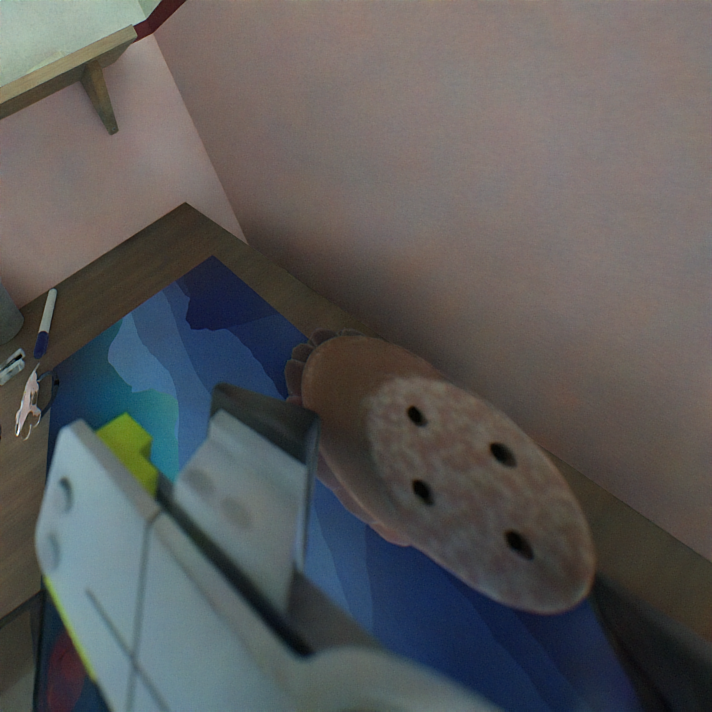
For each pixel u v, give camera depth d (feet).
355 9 0.663
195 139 1.889
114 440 0.256
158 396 0.852
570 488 0.440
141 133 1.771
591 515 0.415
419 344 1.062
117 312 1.264
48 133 1.607
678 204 0.418
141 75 1.718
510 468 0.226
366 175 0.877
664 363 0.517
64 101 1.608
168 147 1.839
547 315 0.642
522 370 0.762
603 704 0.321
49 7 1.517
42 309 1.564
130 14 1.647
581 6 0.404
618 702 0.318
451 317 0.874
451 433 0.245
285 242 1.591
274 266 1.084
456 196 0.681
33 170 1.613
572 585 0.192
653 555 0.374
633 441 0.623
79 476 0.212
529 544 0.207
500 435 0.236
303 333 0.822
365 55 0.696
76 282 1.648
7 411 1.065
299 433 0.237
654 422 0.574
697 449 0.538
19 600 0.610
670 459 0.582
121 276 1.493
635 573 0.370
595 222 0.502
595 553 0.391
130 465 0.234
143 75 1.721
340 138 0.891
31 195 1.629
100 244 1.798
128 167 1.778
